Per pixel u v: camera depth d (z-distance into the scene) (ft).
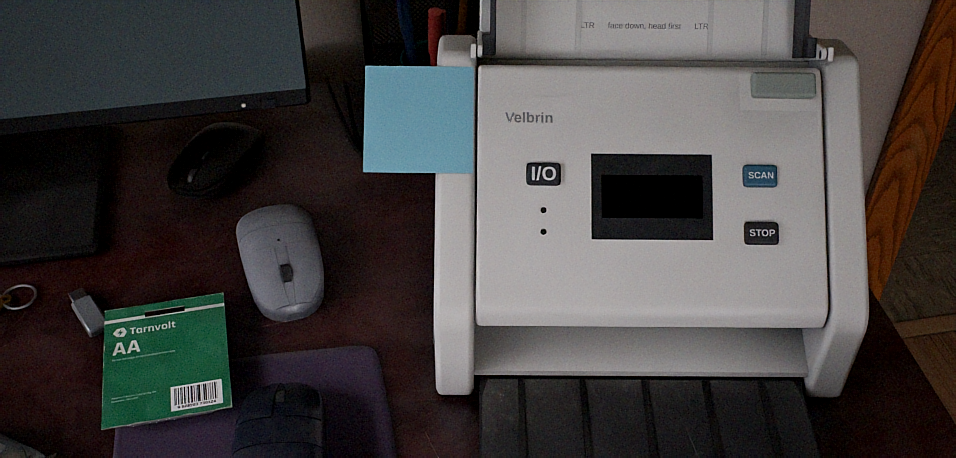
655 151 2.445
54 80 2.732
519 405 2.513
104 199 3.117
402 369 2.670
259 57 2.803
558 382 2.571
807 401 2.614
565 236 2.418
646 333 2.609
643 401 2.529
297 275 2.779
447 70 2.469
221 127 3.255
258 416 2.405
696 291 2.407
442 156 2.441
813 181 2.440
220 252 2.963
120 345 2.632
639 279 2.408
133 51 2.726
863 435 2.543
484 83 2.459
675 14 2.556
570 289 2.404
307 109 3.444
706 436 2.462
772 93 2.441
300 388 2.508
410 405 2.589
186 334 2.661
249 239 2.842
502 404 2.521
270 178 3.194
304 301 2.768
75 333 2.742
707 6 2.554
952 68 4.482
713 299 2.405
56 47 2.680
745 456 2.423
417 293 2.860
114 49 2.713
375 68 2.468
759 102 2.461
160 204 3.104
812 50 2.484
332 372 2.648
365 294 2.855
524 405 2.520
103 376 2.561
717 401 2.536
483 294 2.400
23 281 2.873
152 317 2.701
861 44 4.370
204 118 3.403
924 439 2.537
